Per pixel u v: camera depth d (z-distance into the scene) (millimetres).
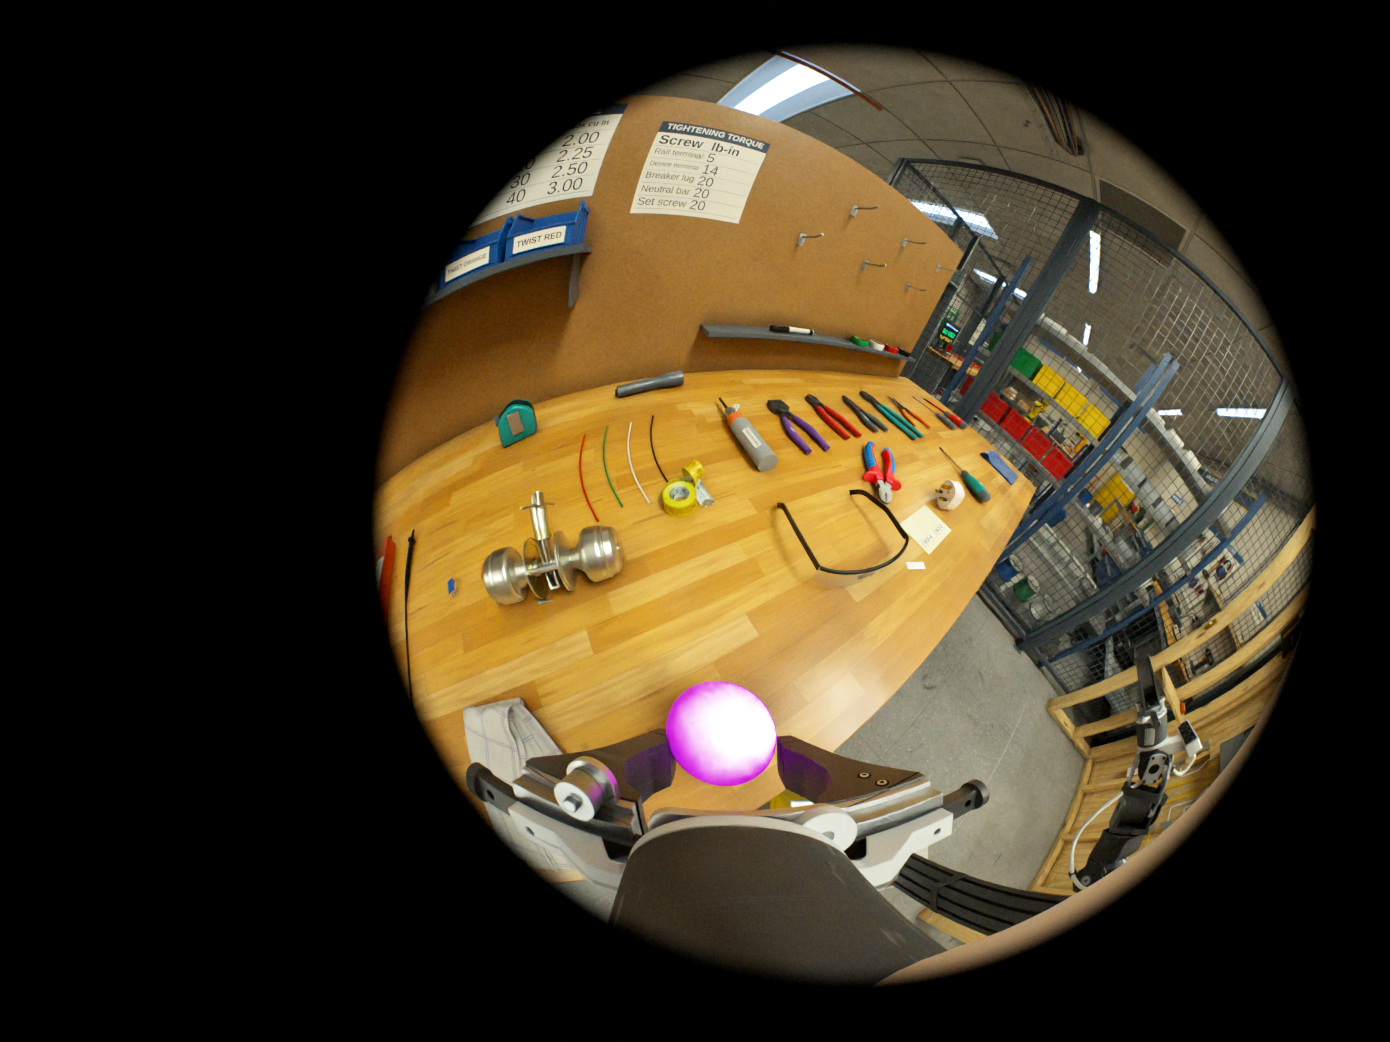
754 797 144
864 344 738
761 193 274
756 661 233
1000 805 730
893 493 493
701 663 210
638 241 229
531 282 132
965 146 527
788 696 221
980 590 1727
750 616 261
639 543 257
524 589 140
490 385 176
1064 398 1028
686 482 314
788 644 257
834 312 647
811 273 507
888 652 288
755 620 260
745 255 384
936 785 795
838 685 245
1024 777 857
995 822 654
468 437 166
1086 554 3097
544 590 159
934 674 1201
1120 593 933
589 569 179
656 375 476
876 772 77
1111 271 902
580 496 251
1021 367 1136
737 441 431
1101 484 4232
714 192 228
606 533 198
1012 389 4788
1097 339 2450
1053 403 1049
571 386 337
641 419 379
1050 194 590
